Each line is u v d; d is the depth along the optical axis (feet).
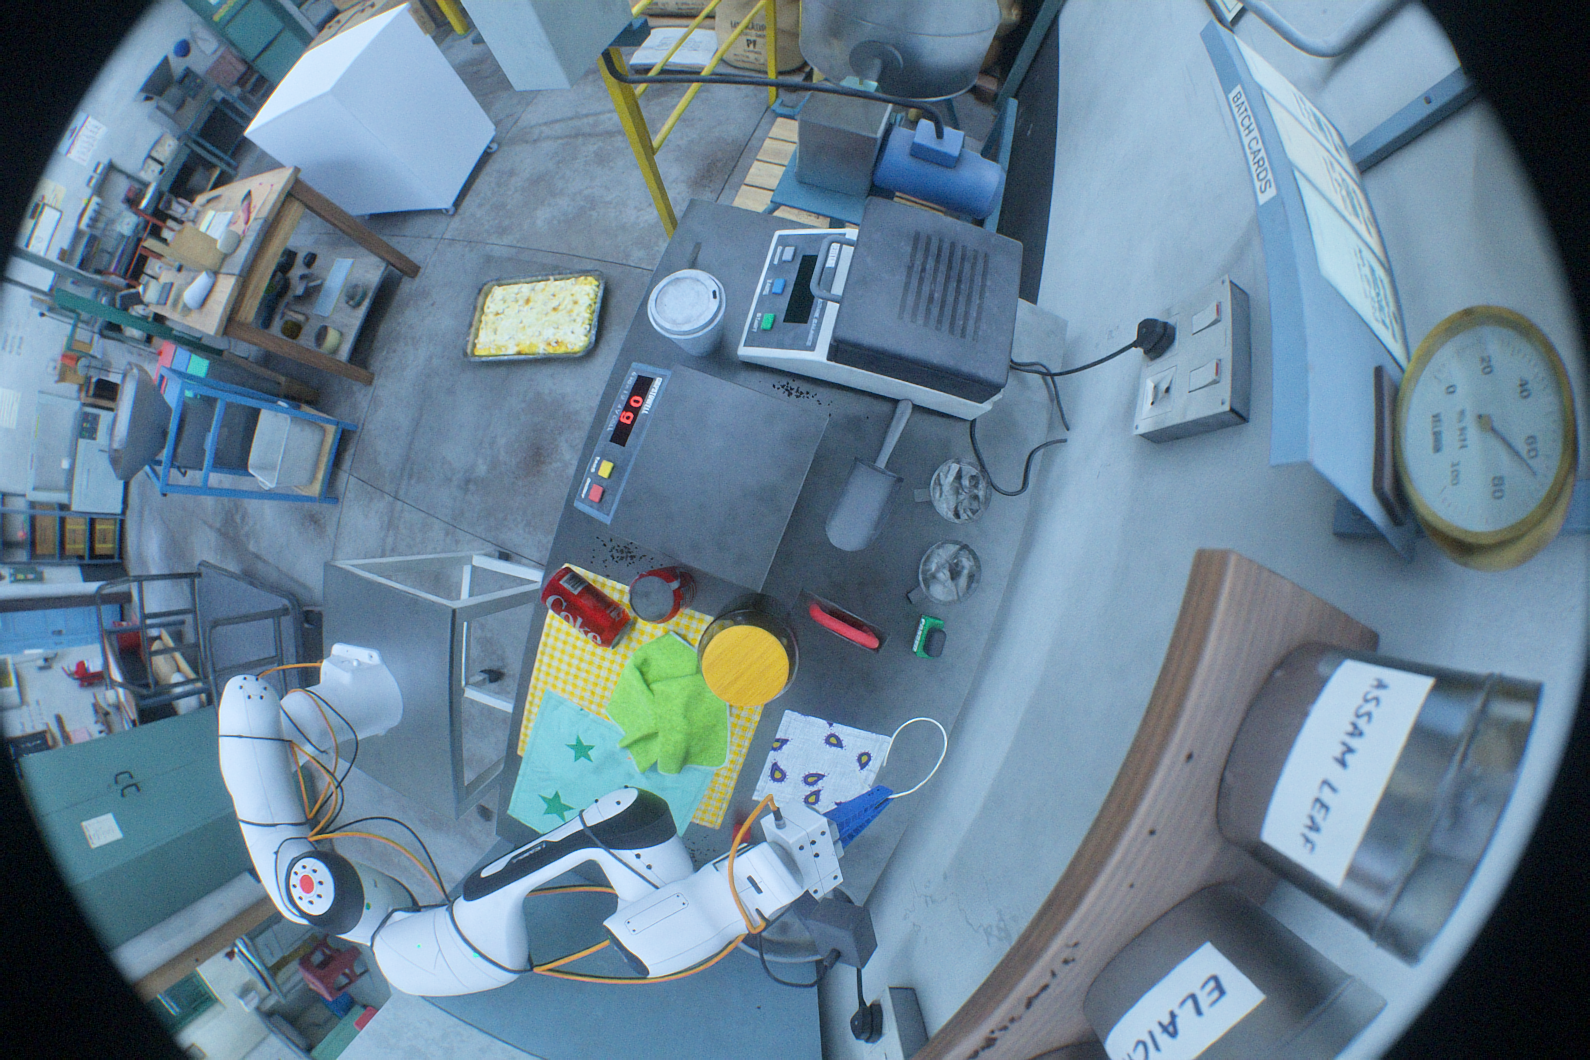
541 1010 1.127
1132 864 0.401
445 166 4.204
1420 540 0.357
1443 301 0.256
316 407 4.755
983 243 1.561
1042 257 2.891
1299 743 0.300
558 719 2.023
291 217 2.642
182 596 4.724
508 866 1.157
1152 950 0.348
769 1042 1.313
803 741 2.024
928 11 1.793
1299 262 0.371
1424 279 0.298
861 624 1.976
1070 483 1.923
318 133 2.610
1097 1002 0.352
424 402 4.823
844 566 2.057
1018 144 4.116
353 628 2.292
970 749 1.960
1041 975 0.394
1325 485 0.644
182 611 3.308
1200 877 0.397
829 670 2.040
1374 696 0.231
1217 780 0.404
